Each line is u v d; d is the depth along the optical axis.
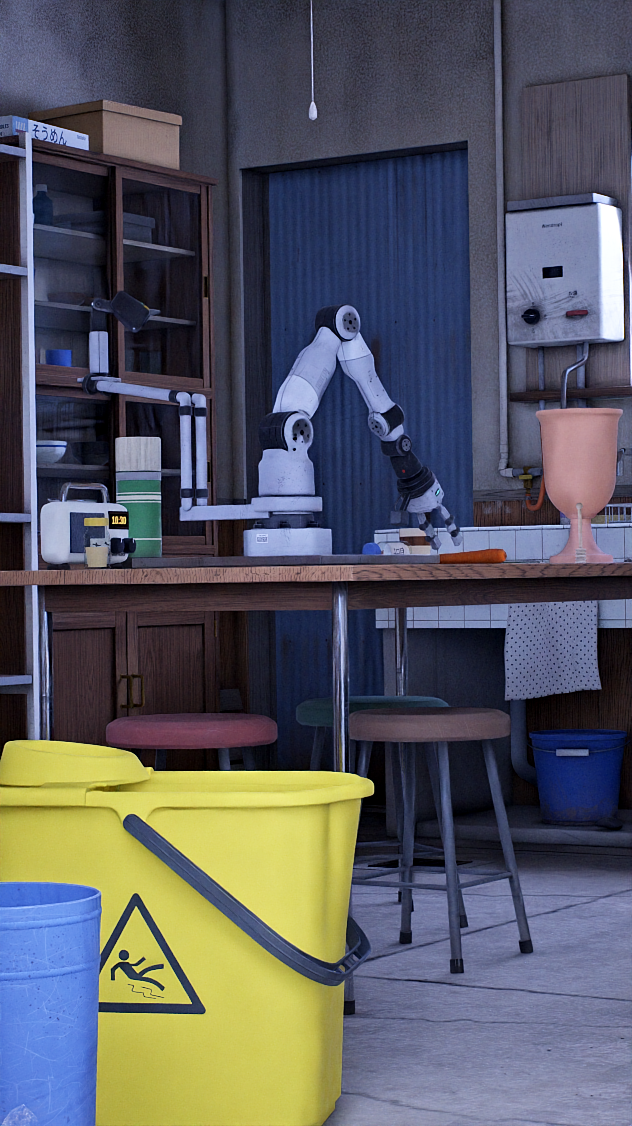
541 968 4.235
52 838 2.978
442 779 4.253
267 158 7.257
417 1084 3.288
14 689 5.812
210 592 3.954
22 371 5.793
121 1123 2.974
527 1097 3.196
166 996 2.958
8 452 5.904
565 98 6.695
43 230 6.050
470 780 6.615
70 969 2.460
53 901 2.615
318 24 7.156
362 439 7.236
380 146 7.044
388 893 5.261
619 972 4.182
